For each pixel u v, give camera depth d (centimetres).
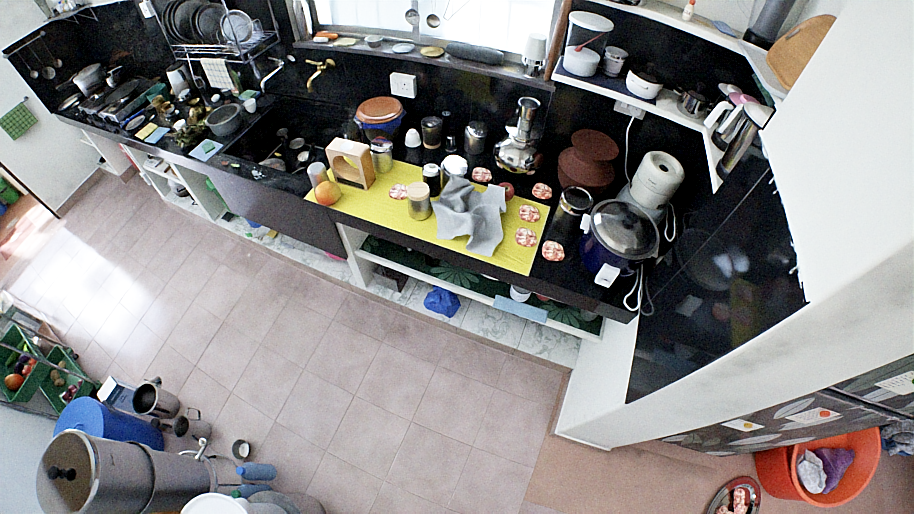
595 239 99.9
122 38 171.7
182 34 124.8
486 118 139.9
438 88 136.3
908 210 21.8
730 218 63.0
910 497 110.1
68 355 142.2
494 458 147.4
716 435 108.2
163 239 210.1
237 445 141.5
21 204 232.4
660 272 96.1
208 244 208.6
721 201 68.8
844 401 59.7
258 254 205.3
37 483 52.8
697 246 76.1
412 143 143.1
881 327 30.6
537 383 167.6
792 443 90.8
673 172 109.8
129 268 195.4
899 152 23.5
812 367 43.4
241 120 155.3
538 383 167.6
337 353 173.3
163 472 85.2
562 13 98.2
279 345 173.8
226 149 146.0
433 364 172.3
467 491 138.8
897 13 23.0
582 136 115.8
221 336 174.1
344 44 133.9
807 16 55.5
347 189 130.1
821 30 48.7
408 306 177.6
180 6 119.2
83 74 156.6
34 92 166.5
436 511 133.5
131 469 71.8
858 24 29.8
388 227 120.4
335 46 134.2
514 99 127.7
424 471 143.4
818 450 114.5
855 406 59.1
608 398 102.0
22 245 202.9
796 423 78.3
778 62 58.5
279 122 173.5
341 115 157.9
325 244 153.3
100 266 195.1
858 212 29.1
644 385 79.8
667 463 142.7
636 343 96.2
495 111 135.5
